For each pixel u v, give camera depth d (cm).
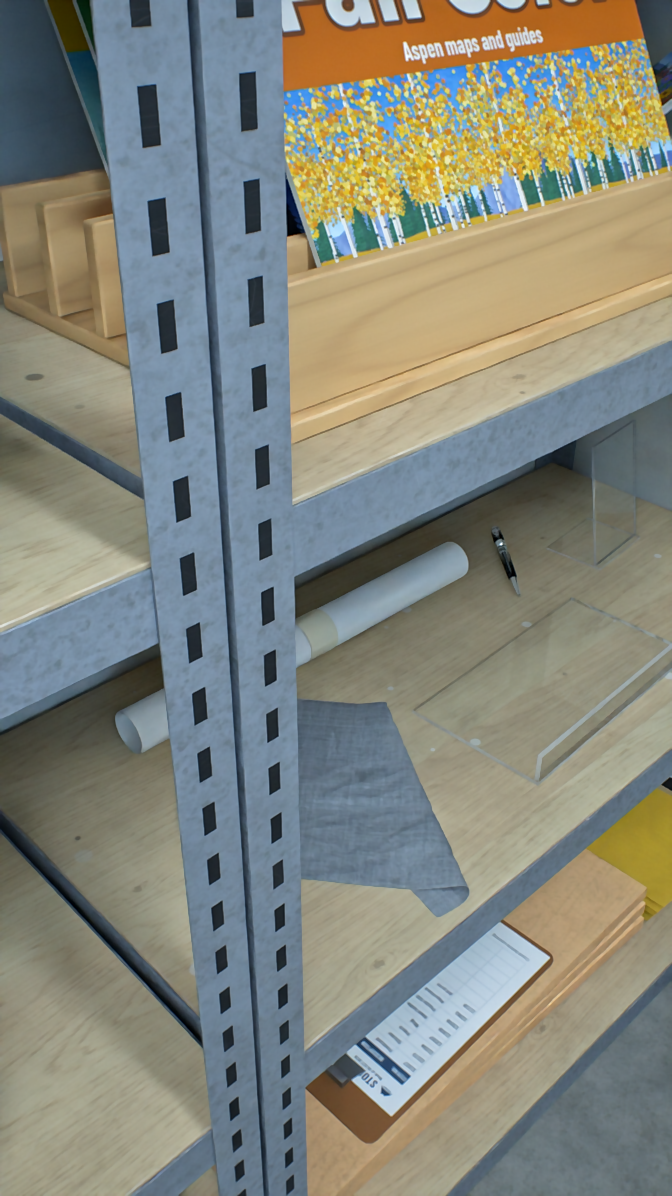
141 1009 79.1
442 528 137.8
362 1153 109.1
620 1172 123.5
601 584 127.0
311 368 57.1
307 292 54.7
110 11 35.7
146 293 41.1
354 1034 80.6
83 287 70.3
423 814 94.4
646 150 78.7
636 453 145.5
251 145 41.7
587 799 97.3
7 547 48.5
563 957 129.0
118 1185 68.5
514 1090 121.0
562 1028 127.5
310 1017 78.6
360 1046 118.6
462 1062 117.6
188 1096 73.5
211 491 47.6
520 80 70.9
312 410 58.1
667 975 135.8
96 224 63.1
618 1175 123.2
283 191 43.6
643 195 71.9
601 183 75.5
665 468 143.1
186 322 43.0
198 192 40.9
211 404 45.6
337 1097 113.8
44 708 108.0
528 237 65.3
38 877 89.5
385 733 103.5
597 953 133.0
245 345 45.6
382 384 61.1
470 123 68.0
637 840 148.8
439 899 87.6
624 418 144.8
